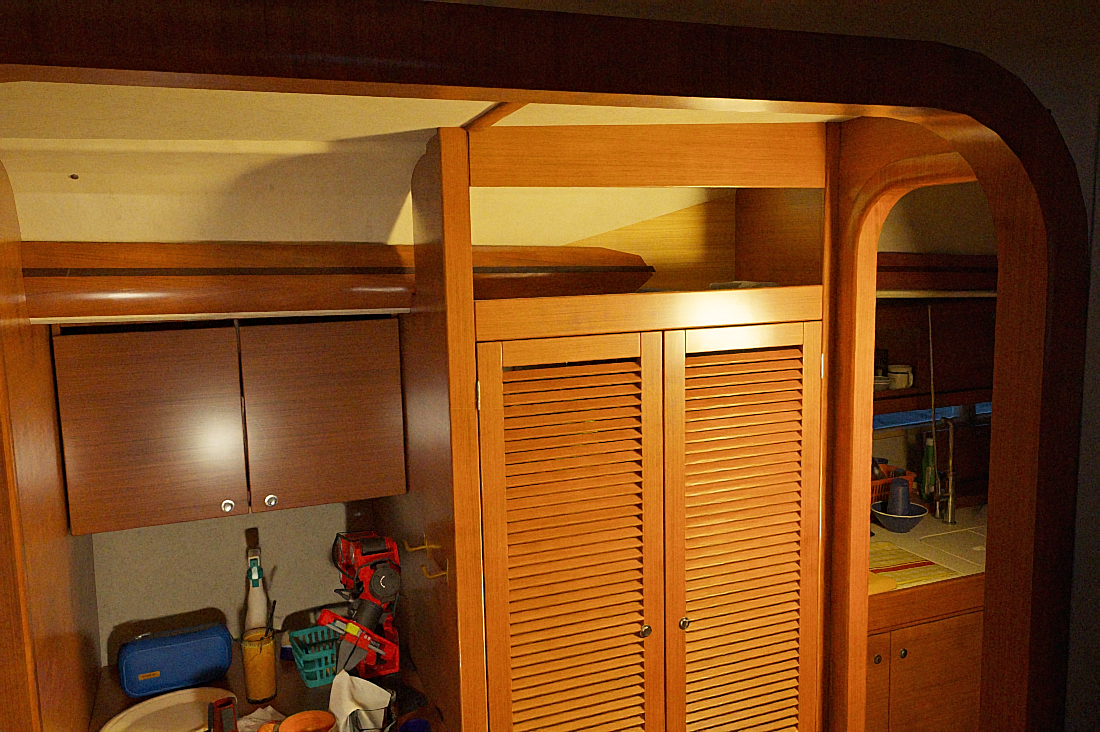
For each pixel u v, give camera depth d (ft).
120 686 6.143
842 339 5.784
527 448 5.148
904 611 7.594
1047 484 2.344
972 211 7.951
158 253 5.044
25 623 3.983
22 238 4.781
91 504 5.567
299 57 1.533
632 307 5.303
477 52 1.647
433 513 5.656
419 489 5.985
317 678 6.281
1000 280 2.407
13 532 3.913
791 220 6.249
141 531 6.840
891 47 1.995
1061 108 2.261
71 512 5.530
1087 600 2.506
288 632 6.706
